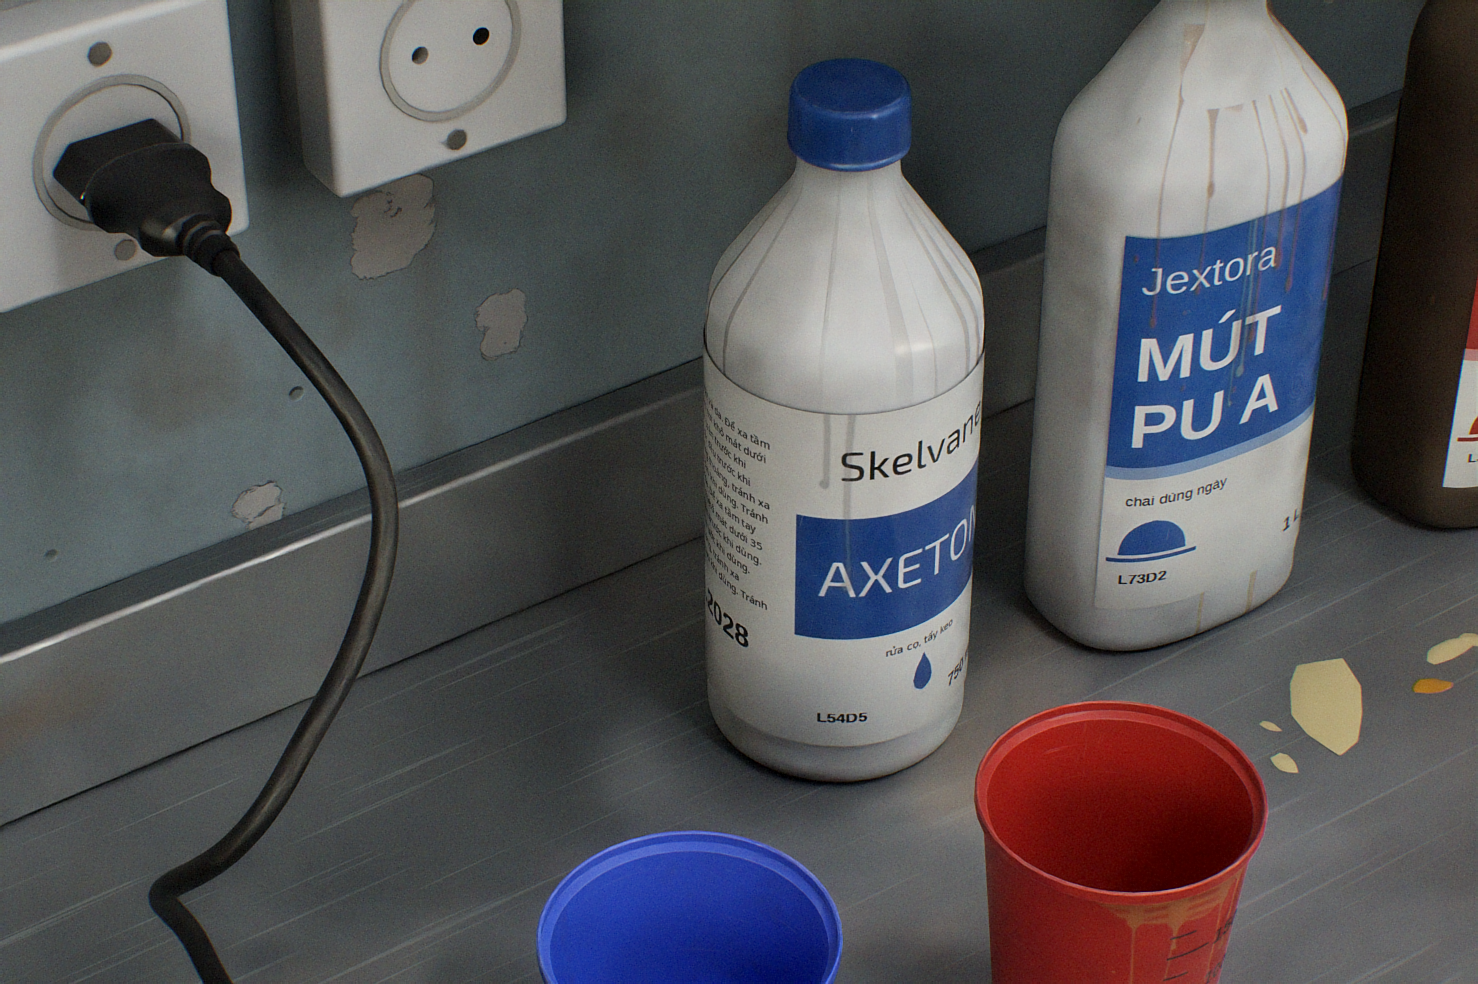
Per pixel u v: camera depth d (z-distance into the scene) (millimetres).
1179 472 972
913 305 877
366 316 955
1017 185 1091
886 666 937
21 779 945
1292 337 966
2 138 809
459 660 1012
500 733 984
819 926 807
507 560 1016
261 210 914
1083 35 1072
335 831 949
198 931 843
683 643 1019
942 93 1048
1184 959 831
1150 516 979
